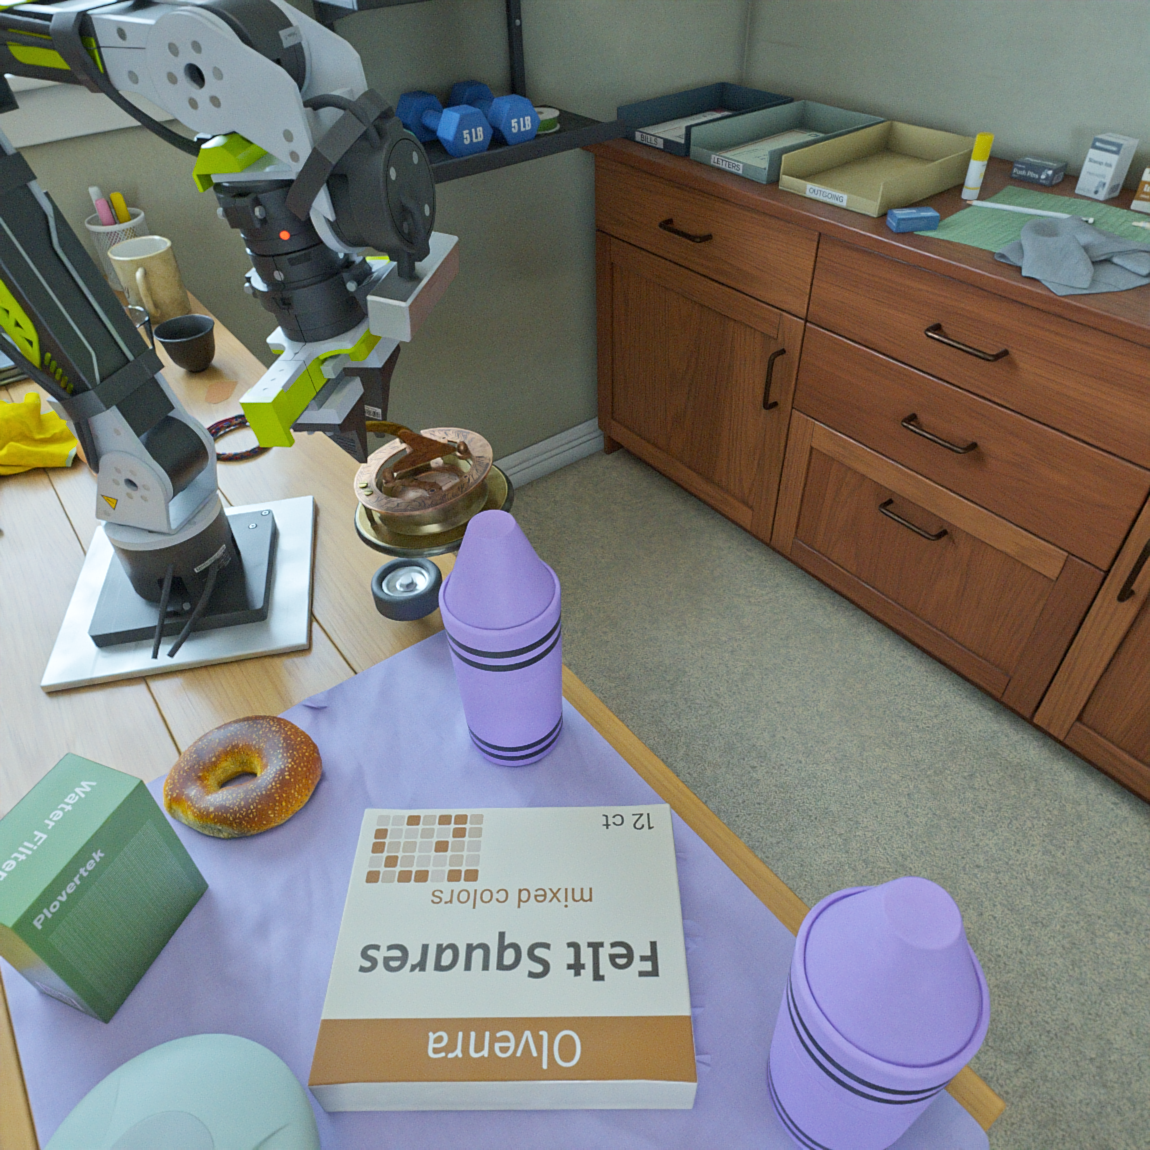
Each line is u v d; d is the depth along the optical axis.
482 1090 0.427
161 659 0.693
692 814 0.579
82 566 0.800
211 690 0.678
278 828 0.580
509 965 0.465
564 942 0.473
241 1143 0.363
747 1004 0.484
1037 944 1.239
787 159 1.422
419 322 0.496
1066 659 1.332
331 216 0.451
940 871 1.329
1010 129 1.504
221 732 0.610
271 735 0.602
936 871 1.329
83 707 0.669
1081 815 1.394
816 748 1.512
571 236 1.857
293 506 0.846
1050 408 1.183
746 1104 0.446
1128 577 1.156
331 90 0.474
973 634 1.471
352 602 0.750
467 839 0.524
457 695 0.664
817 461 1.602
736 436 1.762
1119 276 1.128
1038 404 1.195
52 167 1.235
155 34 0.415
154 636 0.710
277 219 0.469
